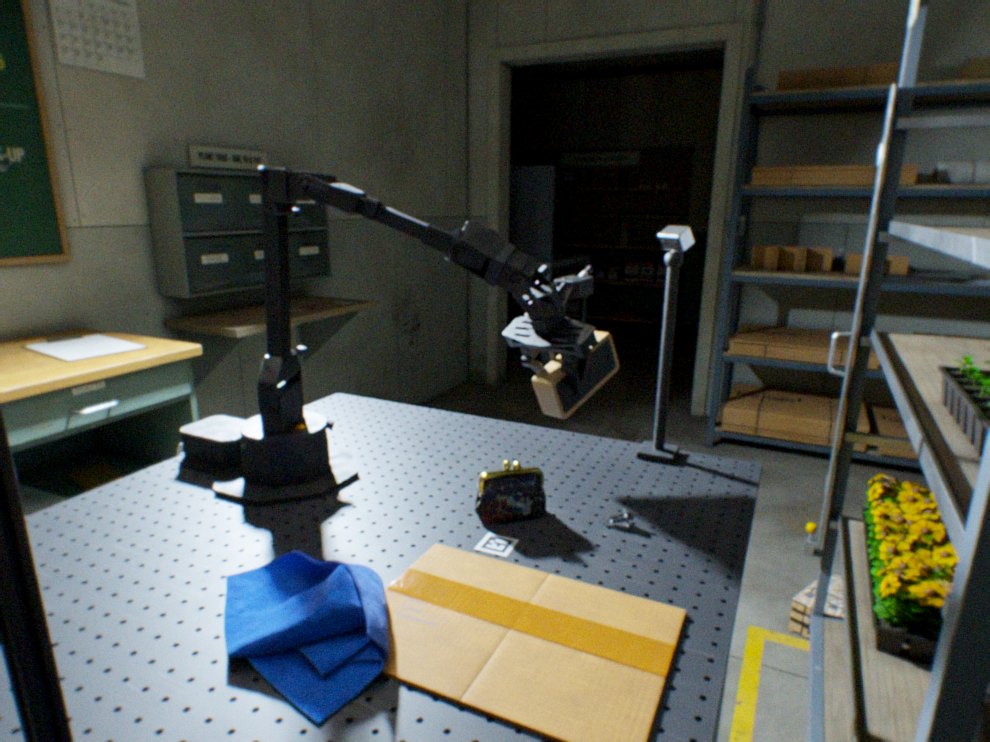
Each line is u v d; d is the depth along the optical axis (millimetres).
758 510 2809
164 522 821
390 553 754
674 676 560
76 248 2123
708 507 876
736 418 3422
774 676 1814
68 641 596
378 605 597
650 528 817
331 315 2720
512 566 721
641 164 6842
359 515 845
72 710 515
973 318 3312
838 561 2408
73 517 831
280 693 535
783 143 3510
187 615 636
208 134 2522
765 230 3656
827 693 1496
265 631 575
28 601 384
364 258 3508
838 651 1638
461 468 998
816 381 3726
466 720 510
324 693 533
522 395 4474
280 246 867
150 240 2359
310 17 2923
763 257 3431
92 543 768
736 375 3923
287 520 829
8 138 1882
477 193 4408
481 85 4207
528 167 4984
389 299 3768
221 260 2463
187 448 997
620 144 6922
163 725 502
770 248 3406
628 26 3720
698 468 1006
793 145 3491
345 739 491
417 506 871
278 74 2799
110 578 697
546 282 900
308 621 569
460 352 4645
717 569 726
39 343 1926
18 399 1509
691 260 6882
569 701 525
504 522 831
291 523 822
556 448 1083
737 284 3752
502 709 516
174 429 2032
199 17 2419
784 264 3396
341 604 577
